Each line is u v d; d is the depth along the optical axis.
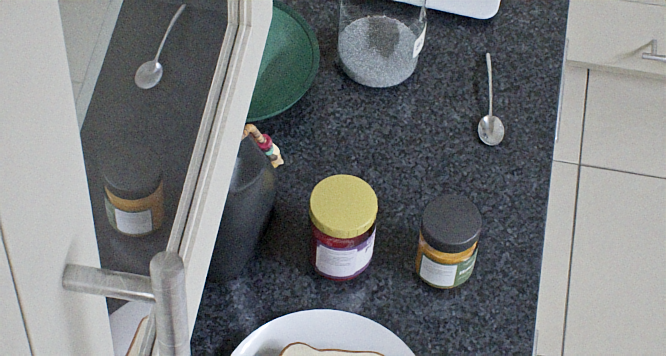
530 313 1.573
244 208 1.426
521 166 1.679
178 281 0.527
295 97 1.654
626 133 2.790
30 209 0.479
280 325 1.537
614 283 2.607
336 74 1.740
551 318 2.561
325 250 1.530
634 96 2.840
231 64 0.928
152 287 0.535
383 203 1.642
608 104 2.827
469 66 1.756
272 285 1.577
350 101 1.719
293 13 1.722
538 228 1.633
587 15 2.664
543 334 2.543
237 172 1.400
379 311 1.566
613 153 2.763
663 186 2.727
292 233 1.615
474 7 1.783
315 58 1.686
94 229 0.580
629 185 2.725
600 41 2.714
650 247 2.652
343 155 1.676
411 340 1.548
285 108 1.653
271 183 1.440
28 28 0.443
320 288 1.578
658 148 2.774
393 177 1.662
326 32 1.774
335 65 1.747
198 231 0.865
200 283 0.907
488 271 1.600
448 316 1.566
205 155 0.888
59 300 0.541
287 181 1.652
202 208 0.873
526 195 1.657
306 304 1.566
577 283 2.603
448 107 1.720
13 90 0.438
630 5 2.626
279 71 1.721
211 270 1.548
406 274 1.593
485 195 1.654
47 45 0.467
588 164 2.747
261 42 1.011
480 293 1.584
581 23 2.684
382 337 1.535
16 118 0.446
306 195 1.643
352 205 1.510
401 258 1.603
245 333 1.544
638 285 2.607
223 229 1.462
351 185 1.524
